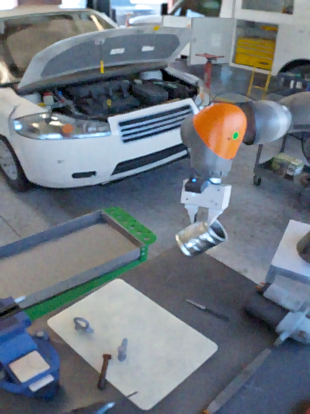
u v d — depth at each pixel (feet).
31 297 4.039
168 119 9.312
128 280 3.534
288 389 2.501
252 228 9.113
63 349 2.819
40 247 4.975
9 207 9.734
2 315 2.516
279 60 18.056
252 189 10.792
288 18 16.417
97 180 8.991
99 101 9.221
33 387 2.237
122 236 5.230
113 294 3.353
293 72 13.725
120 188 10.692
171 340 2.916
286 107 3.159
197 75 24.002
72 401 2.417
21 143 8.280
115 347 2.844
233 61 20.579
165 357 2.770
